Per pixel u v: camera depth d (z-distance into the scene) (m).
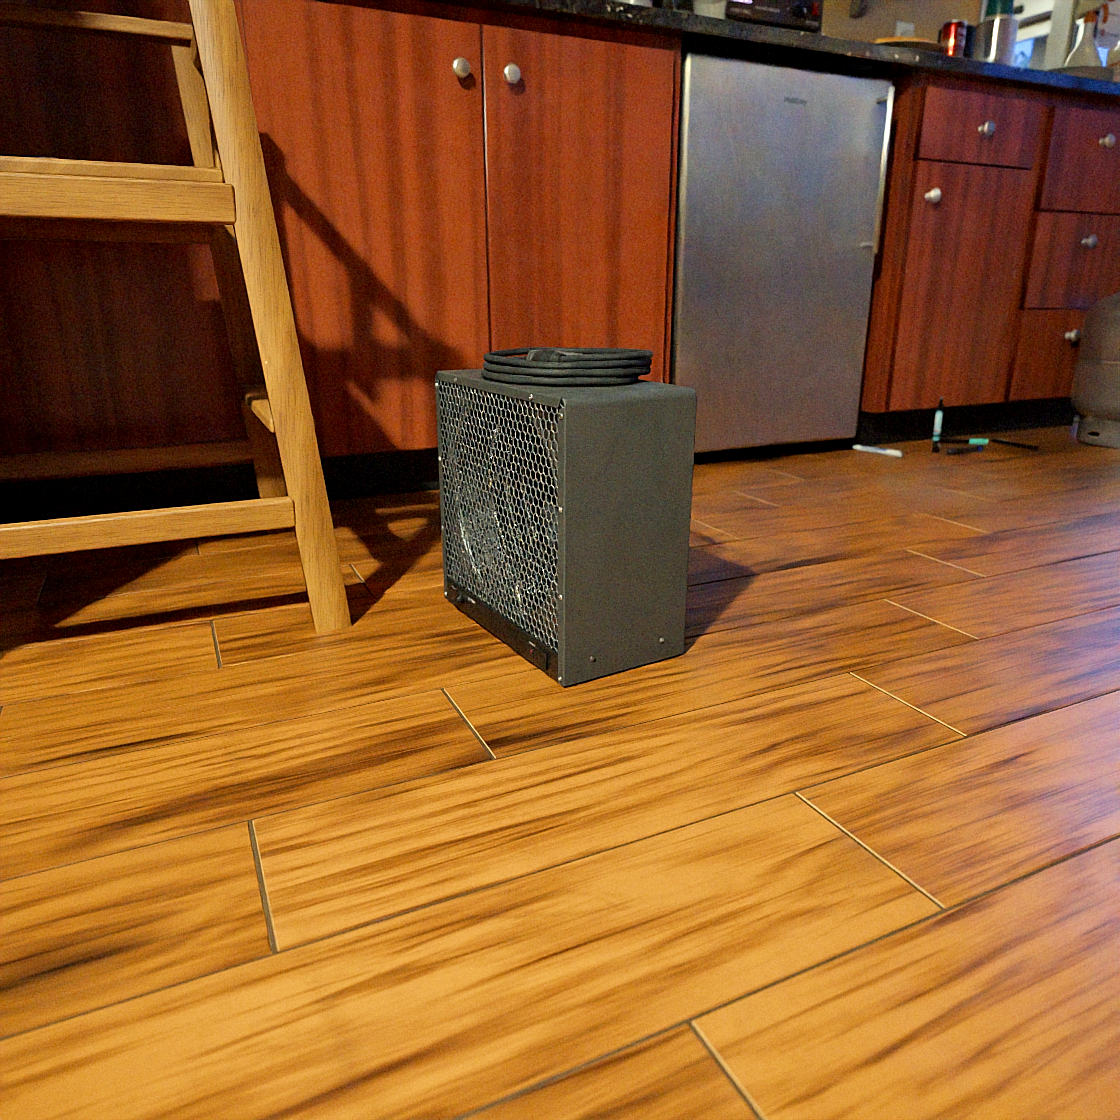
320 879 0.582
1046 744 0.754
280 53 1.321
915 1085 0.430
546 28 1.503
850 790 0.685
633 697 0.842
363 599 1.111
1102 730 0.778
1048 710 0.817
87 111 1.252
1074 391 2.252
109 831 0.634
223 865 0.596
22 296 1.280
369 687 0.864
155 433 1.411
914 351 2.074
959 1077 0.435
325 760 0.729
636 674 0.893
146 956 0.514
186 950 0.519
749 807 0.662
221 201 0.870
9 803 0.668
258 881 0.581
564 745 0.753
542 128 1.530
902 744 0.754
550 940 0.527
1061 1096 0.424
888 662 0.924
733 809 0.662
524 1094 0.426
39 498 1.423
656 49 1.582
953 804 0.666
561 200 1.582
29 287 1.281
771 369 1.929
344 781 0.698
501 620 0.959
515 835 0.628
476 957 0.513
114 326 1.343
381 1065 0.442
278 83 1.331
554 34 1.494
